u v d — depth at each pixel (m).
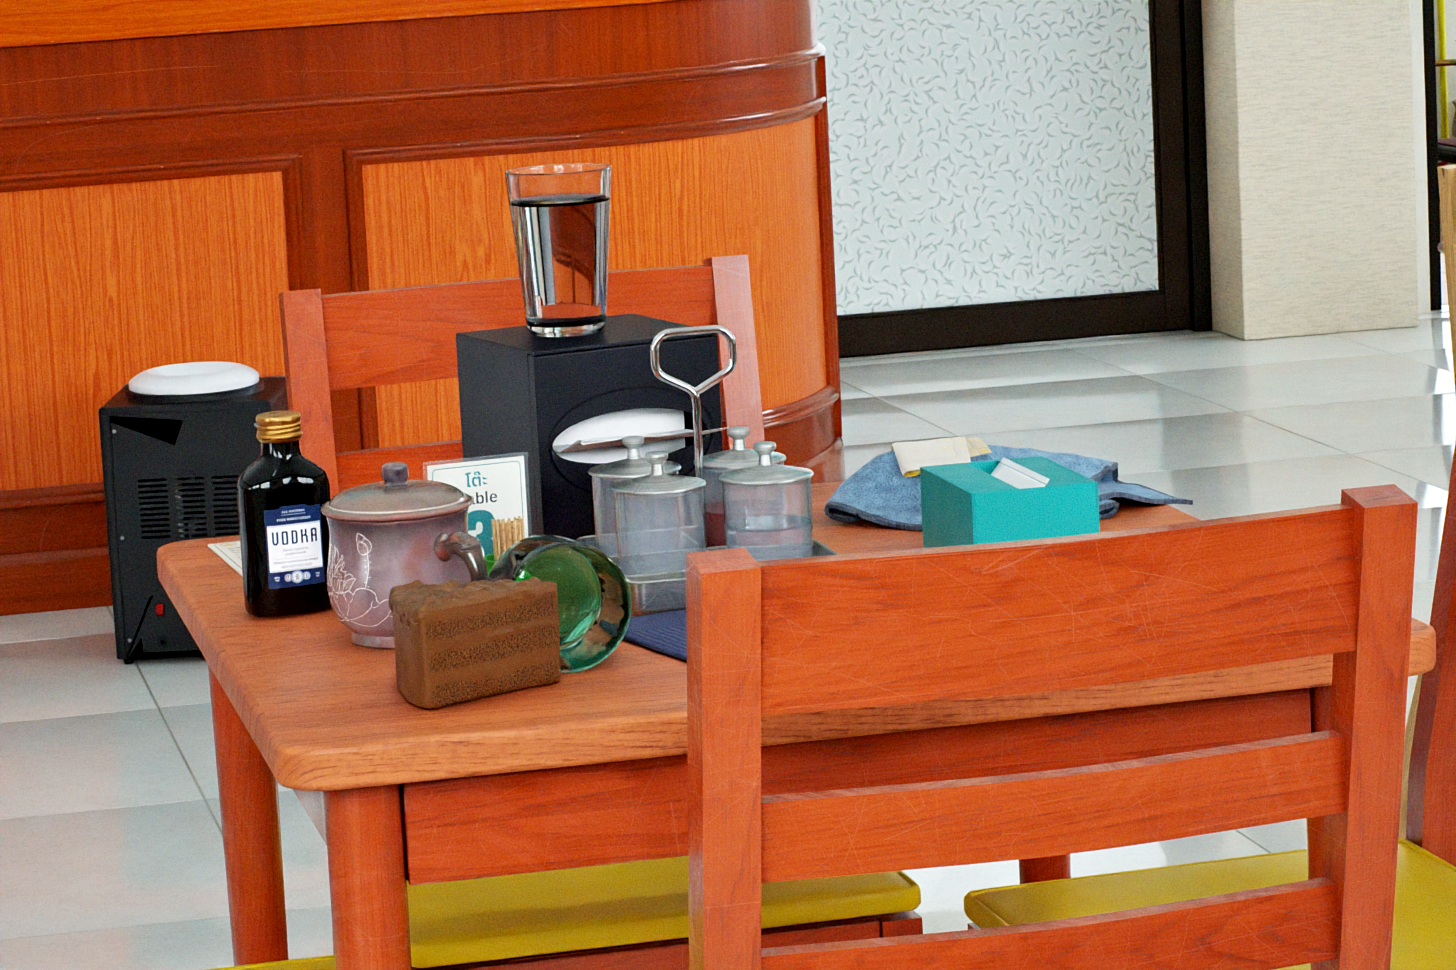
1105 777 2.193
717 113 7.028
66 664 6.335
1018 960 2.214
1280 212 9.237
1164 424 8.130
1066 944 2.219
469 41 6.811
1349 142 9.251
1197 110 9.369
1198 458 7.708
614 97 6.899
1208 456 7.724
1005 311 9.356
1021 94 9.305
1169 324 9.454
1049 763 2.551
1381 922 2.275
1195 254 9.421
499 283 3.457
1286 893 2.262
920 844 2.178
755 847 2.157
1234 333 9.320
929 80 9.249
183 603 2.902
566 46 6.854
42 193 6.687
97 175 6.689
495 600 2.499
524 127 6.855
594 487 2.972
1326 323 9.304
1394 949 2.899
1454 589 3.146
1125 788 2.198
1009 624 2.145
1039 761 2.549
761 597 2.124
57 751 5.737
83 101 6.674
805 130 7.307
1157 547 2.162
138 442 6.242
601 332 3.026
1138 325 9.437
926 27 9.229
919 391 8.738
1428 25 9.511
